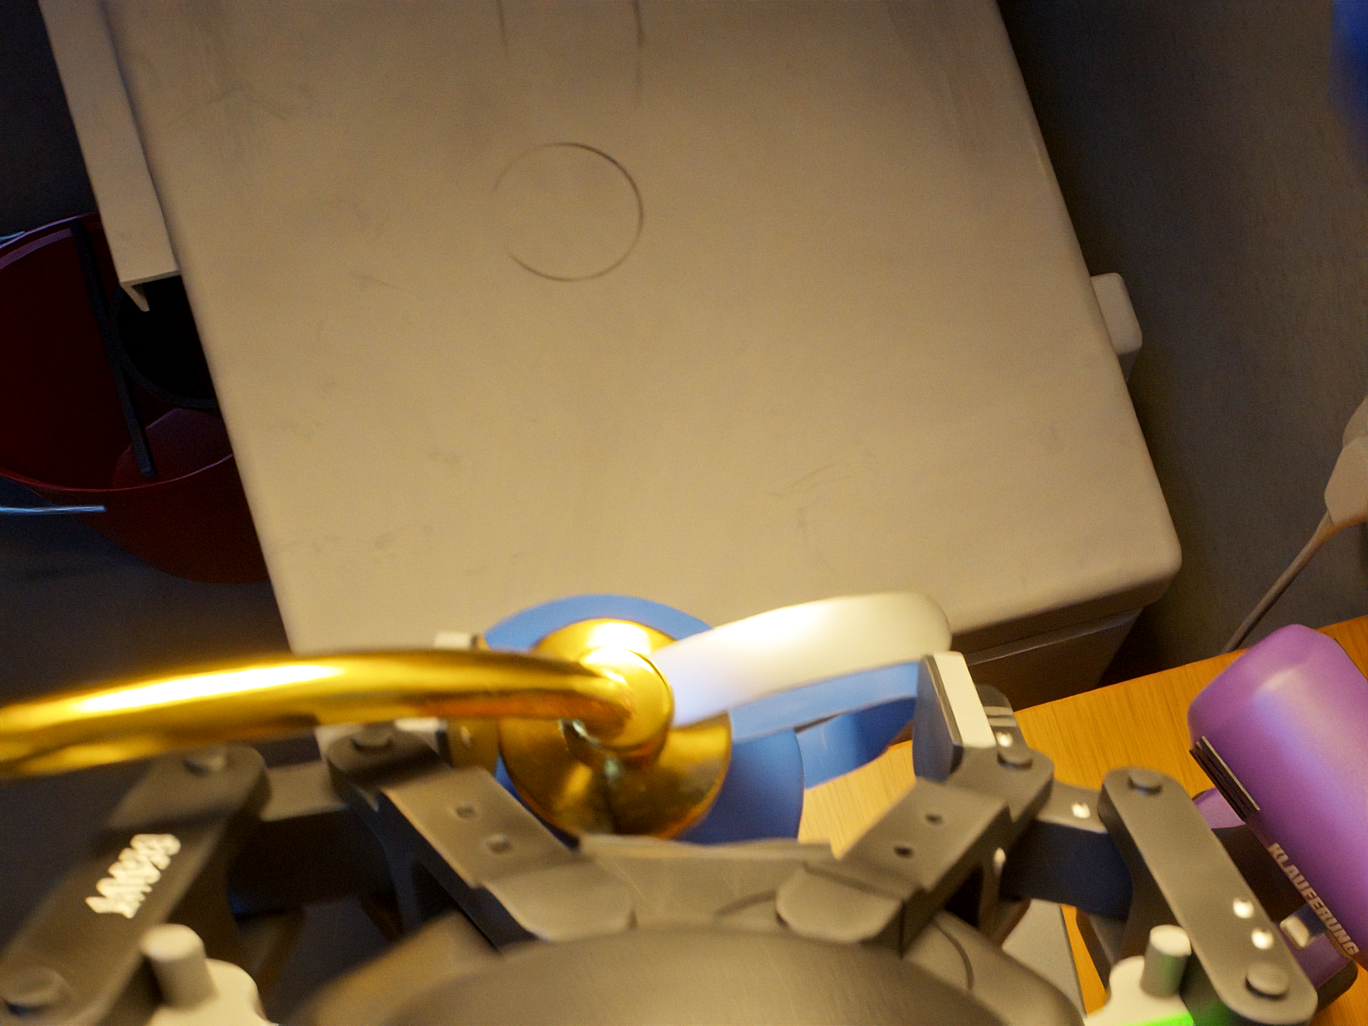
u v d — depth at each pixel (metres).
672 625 0.244
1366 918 0.391
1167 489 0.886
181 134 0.644
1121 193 0.815
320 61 0.654
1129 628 0.765
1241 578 0.816
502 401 0.648
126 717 0.129
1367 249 0.584
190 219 0.640
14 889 1.398
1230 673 0.388
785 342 0.666
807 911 0.128
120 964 0.121
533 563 0.643
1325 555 0.705
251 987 0.132
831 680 0.227
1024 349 0.680
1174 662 0.972
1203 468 0.821
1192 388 0.801
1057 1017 0.132
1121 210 0.823
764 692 0.197
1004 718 0.199
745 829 0.243
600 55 0.670
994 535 0.669
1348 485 0.542
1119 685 0.606
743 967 0.090
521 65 0.665
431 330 0.648
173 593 1.443
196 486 1.227
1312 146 0.601
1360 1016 0.604
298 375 0.639
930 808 0.152
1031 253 0.685
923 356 0.674
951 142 0.686
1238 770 0.395
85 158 0.657
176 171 0.642
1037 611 0.678
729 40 0.678
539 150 0.662
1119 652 1.089
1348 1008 0.603
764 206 0.672
